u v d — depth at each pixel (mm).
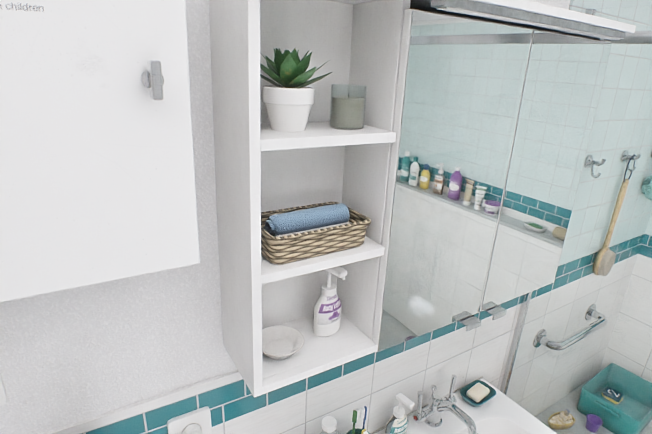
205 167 694
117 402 741
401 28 645
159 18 462
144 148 496
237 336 728
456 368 1300
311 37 713
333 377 1011
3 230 445
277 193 773
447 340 1223
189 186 539
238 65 549
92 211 487
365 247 749
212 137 685
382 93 702
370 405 1126
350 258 719
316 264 683
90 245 498
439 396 1203
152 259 543
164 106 493
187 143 521
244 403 889
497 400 1307
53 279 487
